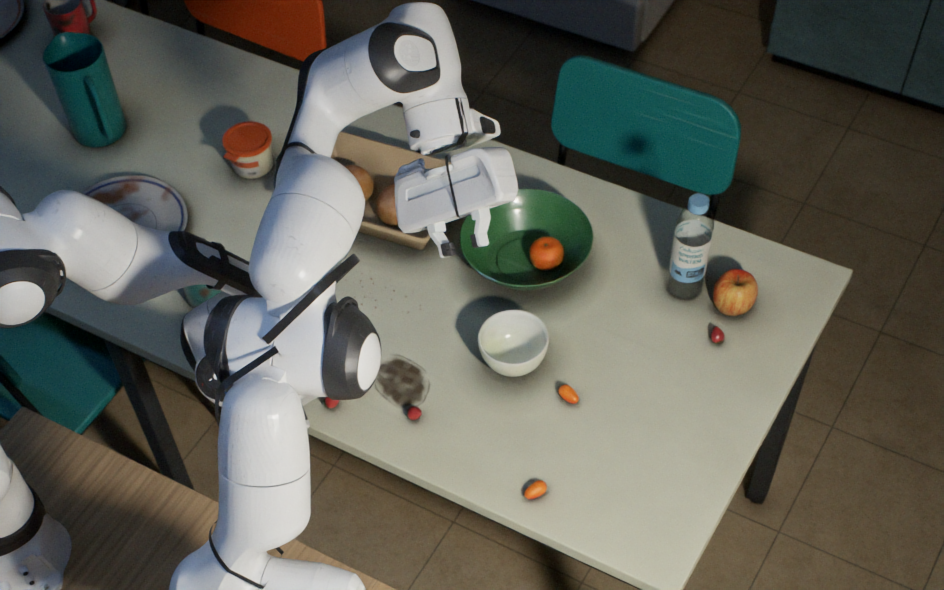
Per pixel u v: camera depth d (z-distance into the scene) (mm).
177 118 2575
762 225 3346
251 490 1472
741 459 2062
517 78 3707
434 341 2227
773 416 2105
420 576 2829
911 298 3187
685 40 3760
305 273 1436
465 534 2882
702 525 1999
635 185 3449
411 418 2124
